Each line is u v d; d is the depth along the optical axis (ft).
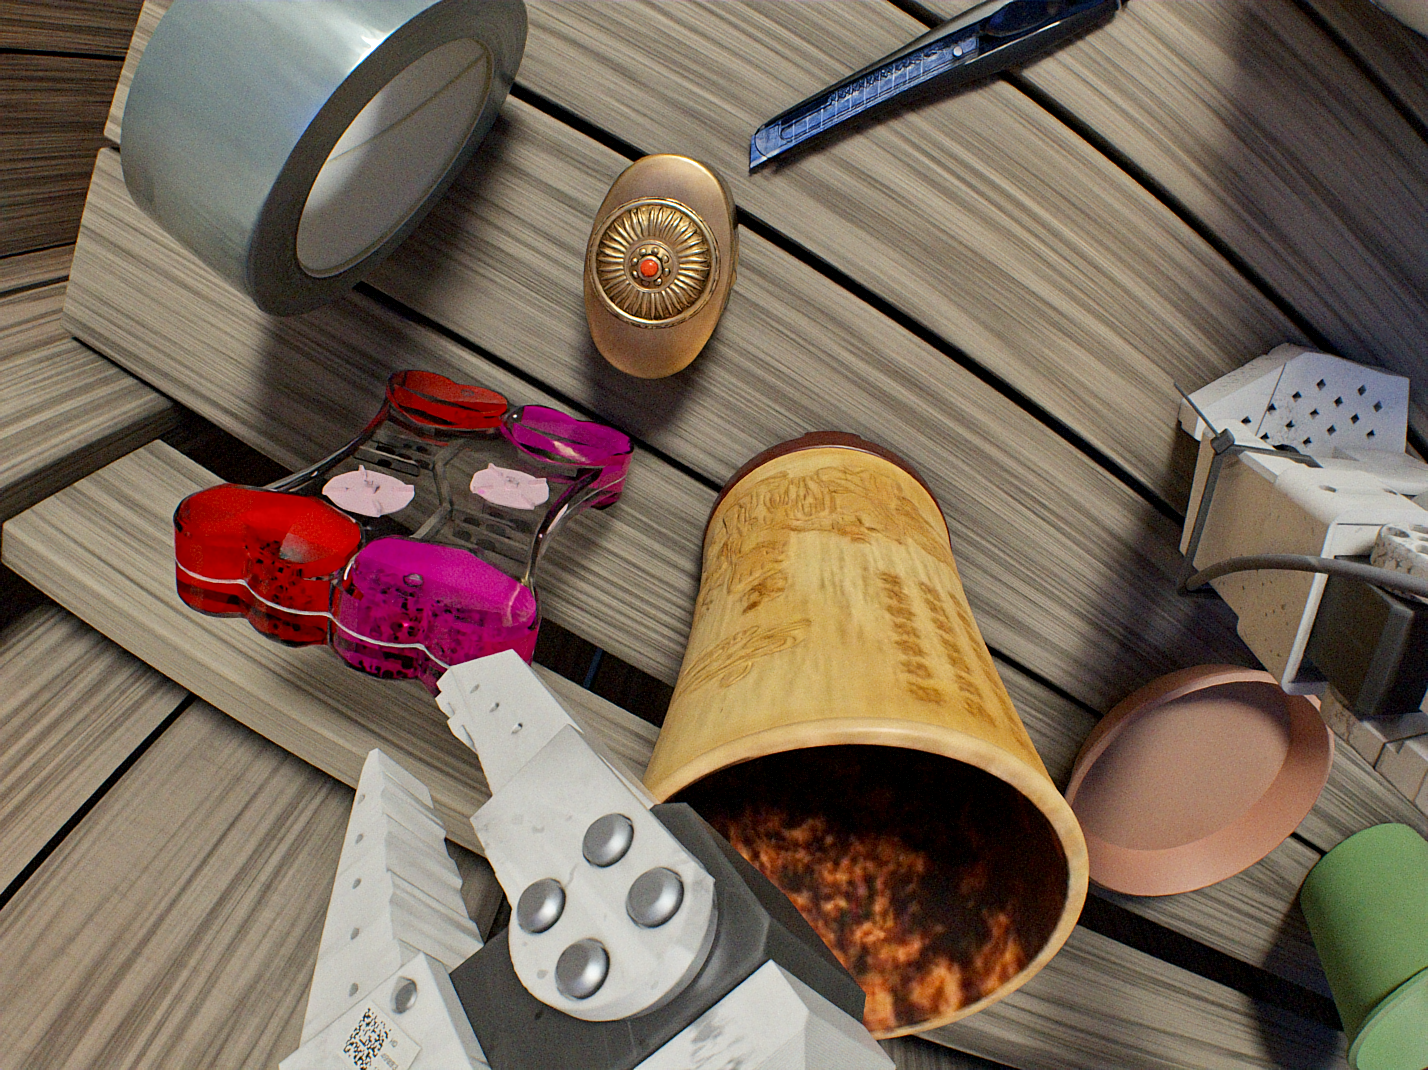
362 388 0.938
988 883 0.581
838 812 0.749
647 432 0.940
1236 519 0.706
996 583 0.991
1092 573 0.976
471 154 0.804
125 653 0.924
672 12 0.737
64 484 0.815
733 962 0.238
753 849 0.691
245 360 0.930
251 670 0.799
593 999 0.223
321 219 0.728
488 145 0.807
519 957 0.246
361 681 0.882
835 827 0.733
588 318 0.789
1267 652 0.633
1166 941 1.772
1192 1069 1.073
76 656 0.871
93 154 1.461
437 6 0.505
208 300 0.897
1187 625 0.998
